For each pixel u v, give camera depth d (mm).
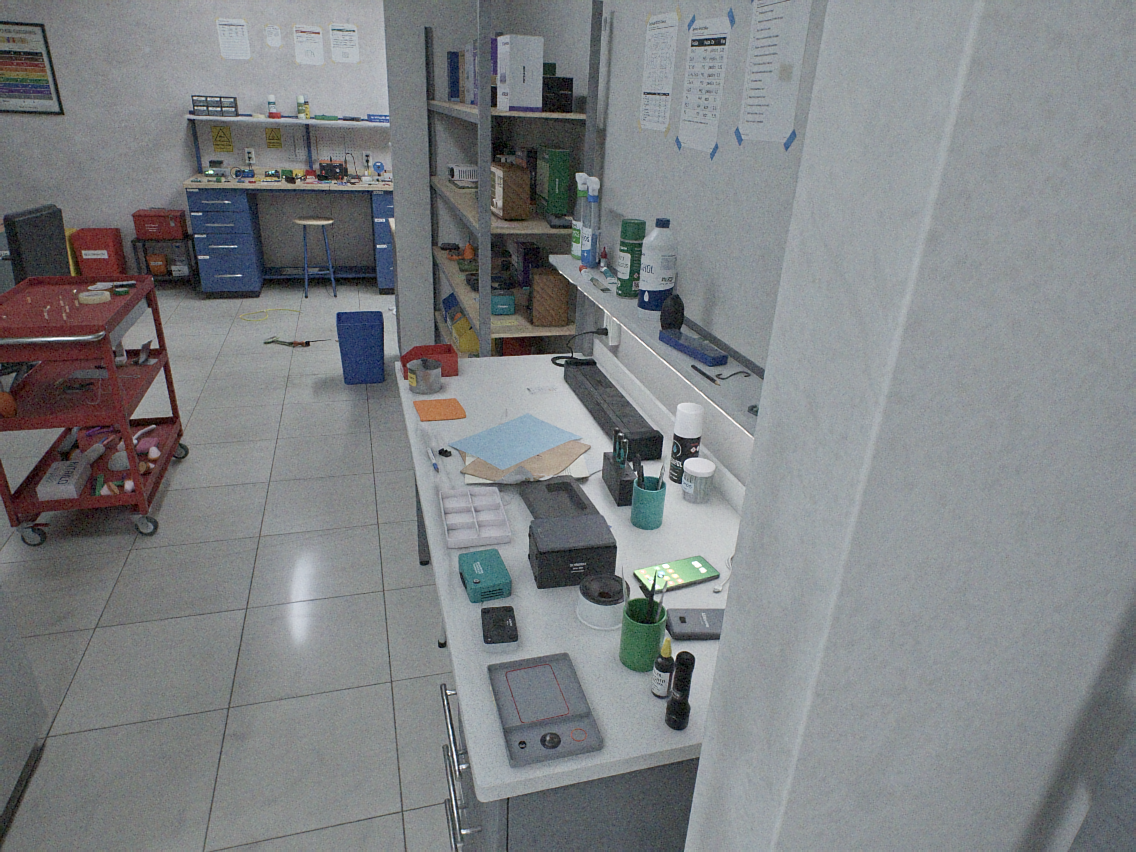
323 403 4092
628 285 1922
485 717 1074
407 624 2446
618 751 1029
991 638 428
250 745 1973
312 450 3565
